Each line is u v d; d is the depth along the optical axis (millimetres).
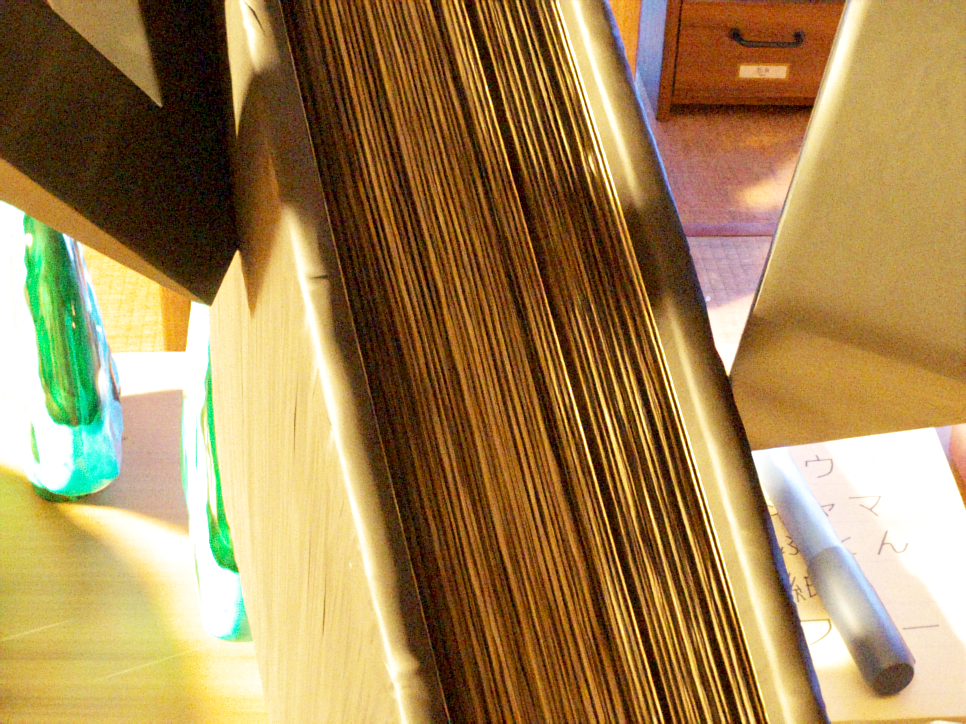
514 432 96
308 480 109
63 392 465
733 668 91
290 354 105
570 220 101
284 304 105
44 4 101
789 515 507
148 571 496
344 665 107
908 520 521
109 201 114
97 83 109
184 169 122
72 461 472
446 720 86
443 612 91
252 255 120
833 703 457
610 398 97
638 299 100
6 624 475
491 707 89
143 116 115
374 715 96
